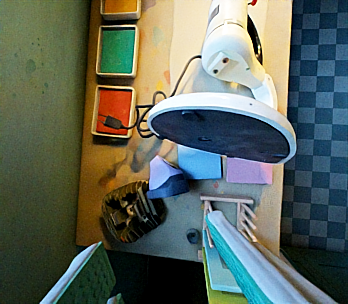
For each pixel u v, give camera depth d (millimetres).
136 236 302
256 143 155
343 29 1095
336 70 1095
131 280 772
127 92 322
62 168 306
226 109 93
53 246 295
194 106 99
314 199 1096
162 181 250
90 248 63
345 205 1075
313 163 1101
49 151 275
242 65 227
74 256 354
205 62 236
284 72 303
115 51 327
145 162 330
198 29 322
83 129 347
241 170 299
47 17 257
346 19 1094
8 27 204
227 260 60
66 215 323
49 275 290
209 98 95
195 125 140
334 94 1094
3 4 198
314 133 1104
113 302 62
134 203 296
